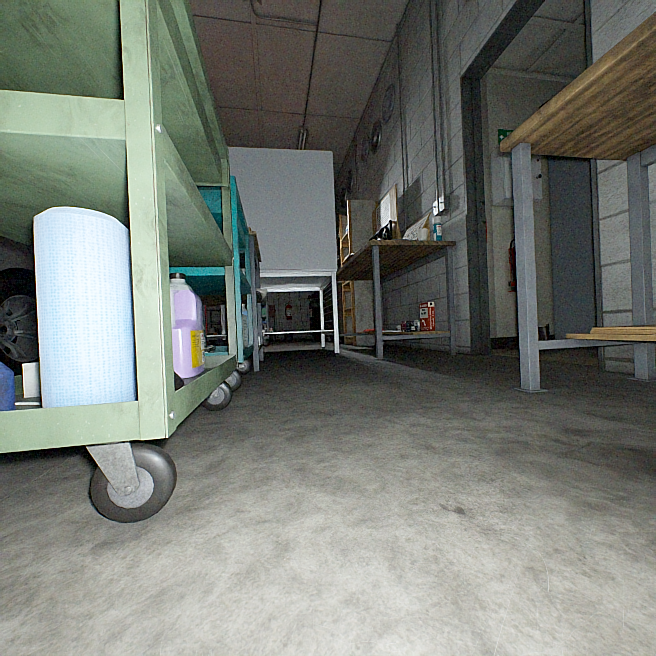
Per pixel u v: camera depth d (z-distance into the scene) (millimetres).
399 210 3310
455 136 2274
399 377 1397
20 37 476
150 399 341
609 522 351
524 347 1023
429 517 375
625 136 995
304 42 3266
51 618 261
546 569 289
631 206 1120
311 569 302
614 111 872
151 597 277
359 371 1641
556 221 2672
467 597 263
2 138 330
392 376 1433
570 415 744
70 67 532
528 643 224
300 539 345
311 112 4324
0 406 430
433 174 2599
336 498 425
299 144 4932
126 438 339
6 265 1772
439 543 330
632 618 239
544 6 2143
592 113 876
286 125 4575
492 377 1296
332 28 3126
